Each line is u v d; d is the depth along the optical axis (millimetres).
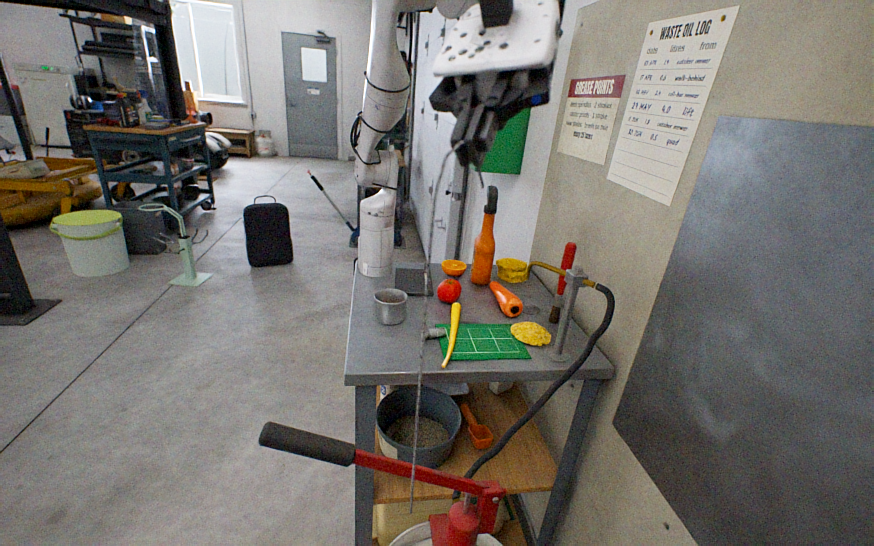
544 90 323
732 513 558
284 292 2685
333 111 7266
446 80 370
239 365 1968
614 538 824
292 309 2494
